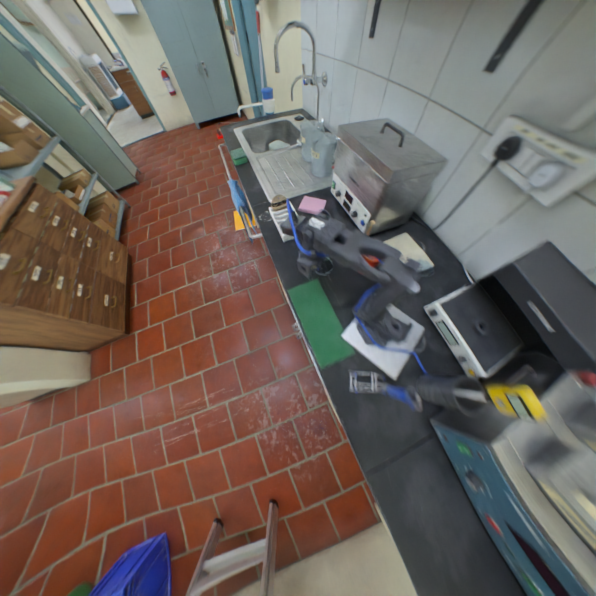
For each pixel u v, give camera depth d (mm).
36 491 869
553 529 165
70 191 1323
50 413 1051
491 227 410
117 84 3698
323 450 999
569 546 161
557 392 224
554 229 290
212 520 835
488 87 290
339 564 674
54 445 966
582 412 211
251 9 1396
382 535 737
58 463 924
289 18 743
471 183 414
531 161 263
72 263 971
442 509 287
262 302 1410
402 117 507
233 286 1476
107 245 1322
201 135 2681
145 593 641
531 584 210
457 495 295
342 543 775
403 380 401
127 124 3311
